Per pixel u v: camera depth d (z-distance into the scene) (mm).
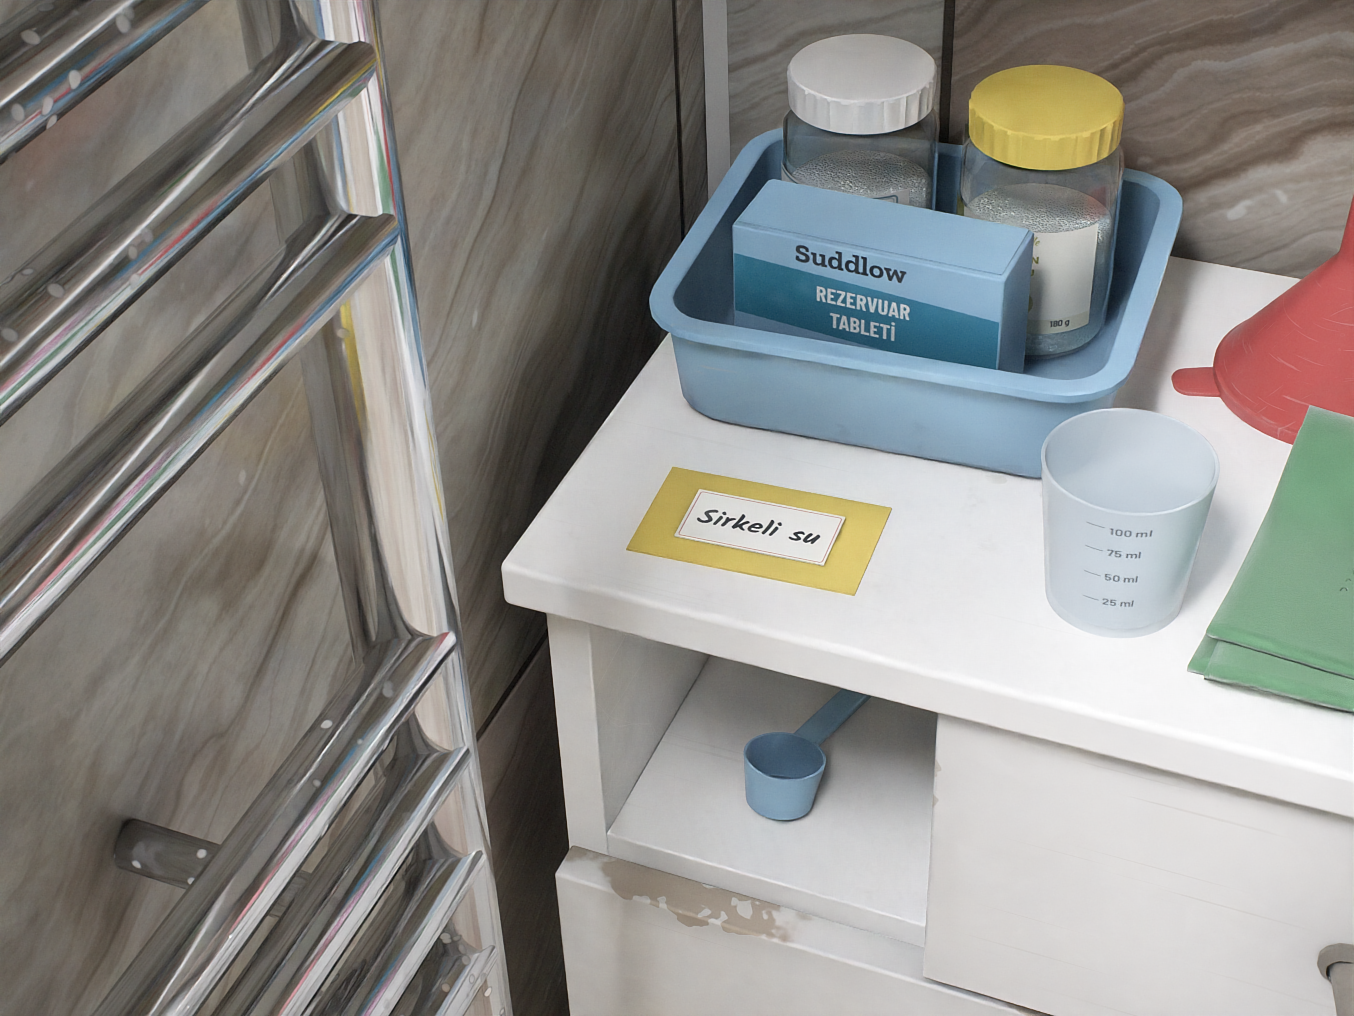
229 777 685
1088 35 875
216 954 510
